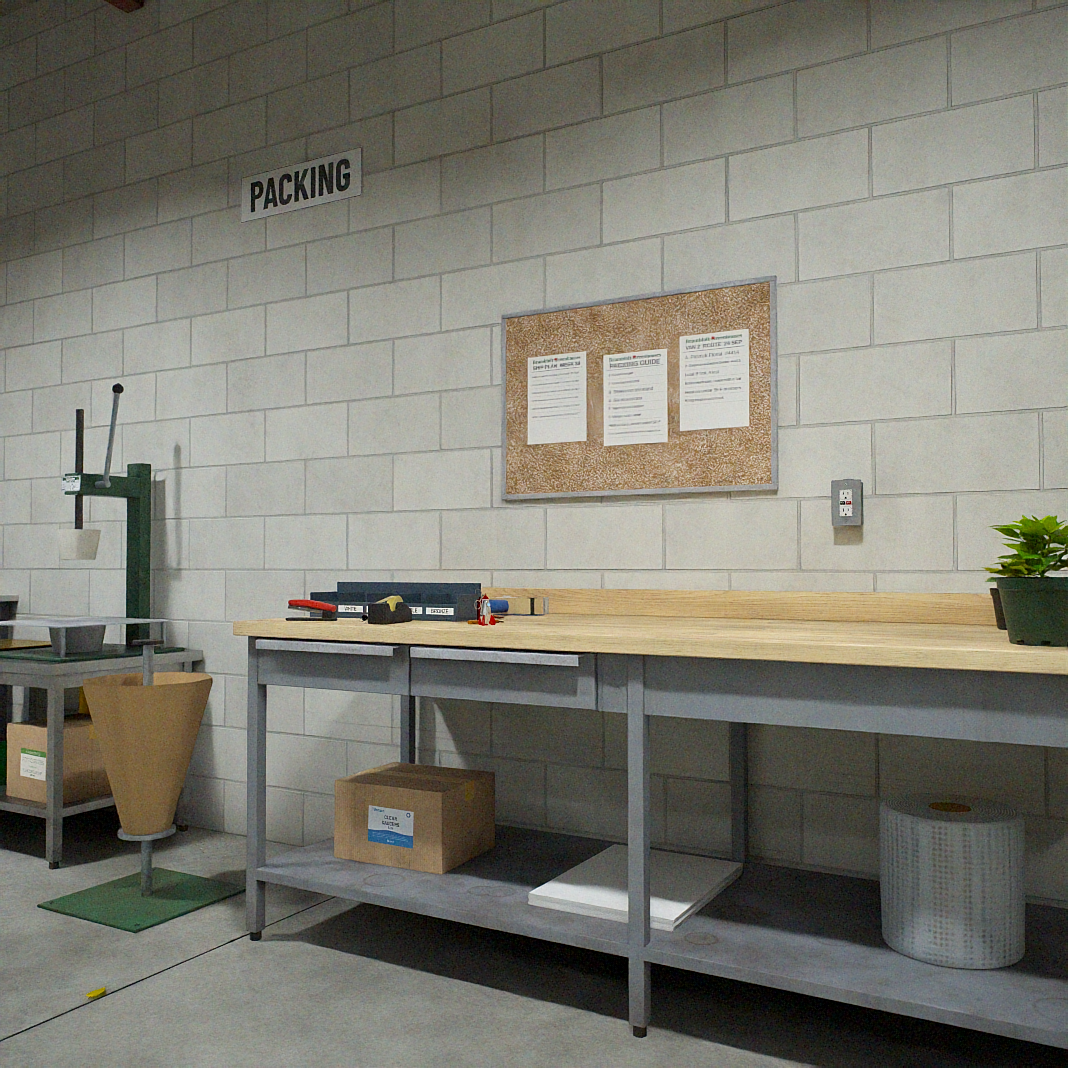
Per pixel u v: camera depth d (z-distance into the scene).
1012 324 2.585
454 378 3.435
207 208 4.046
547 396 3.232
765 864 2.826
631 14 3.138
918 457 2.690
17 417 4.627
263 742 2.823
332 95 3.734
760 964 2.123
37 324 4.570
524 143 3.319
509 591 3.282
